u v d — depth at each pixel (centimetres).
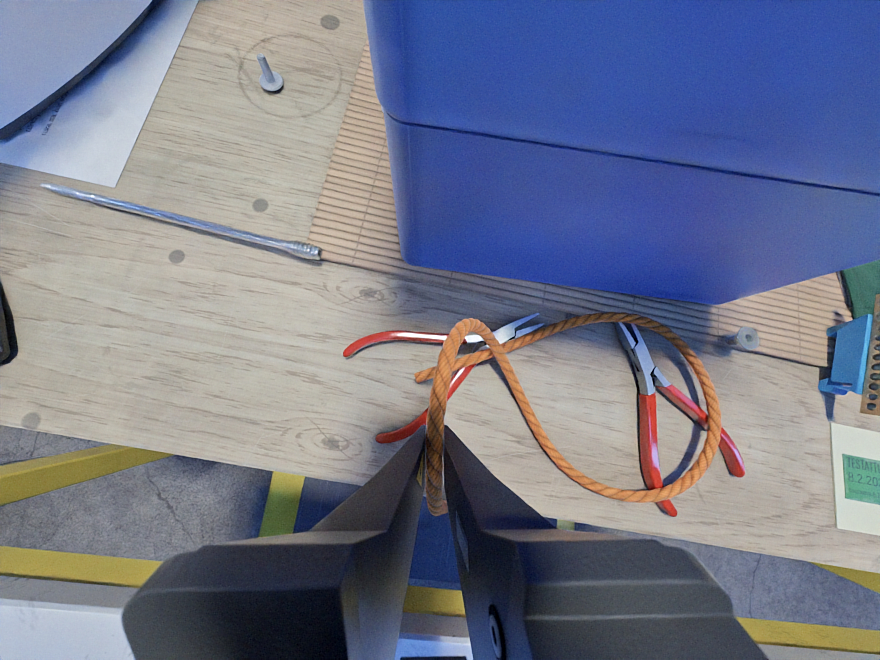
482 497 7.4
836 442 21.6
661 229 13.1
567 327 20.3
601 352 21.2
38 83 18.9
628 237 14.0
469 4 6.1
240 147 21.1
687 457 20.5
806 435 21.6
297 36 23.2
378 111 22.2
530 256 16.9
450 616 15.5
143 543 91.5
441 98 8.2
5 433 92.9
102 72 21.0
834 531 20.6
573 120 8.4
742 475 19.8
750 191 10.4
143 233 19.5
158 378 18.1
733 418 21.3
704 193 10.8
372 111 22.2
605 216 12.7
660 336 21.8
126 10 20.5
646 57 6.7
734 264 15.3
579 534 5.3
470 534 7.2
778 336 22.3
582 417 20.2
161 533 92.4
